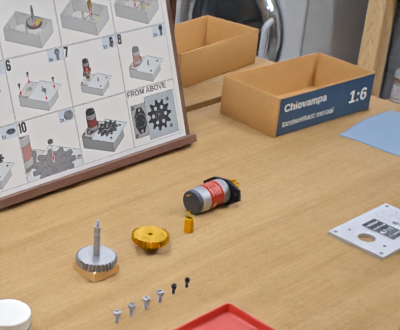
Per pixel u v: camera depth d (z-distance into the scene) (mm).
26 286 1061
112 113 1335
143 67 1364
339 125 1524
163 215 1226
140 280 1079
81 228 1188
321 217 1231
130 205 1249
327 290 1069
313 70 1663
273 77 1604
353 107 1564
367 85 1562
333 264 1122
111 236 1171
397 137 1483
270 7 3069
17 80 1227
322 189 1307
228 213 1235
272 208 1251
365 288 1075
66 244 1150
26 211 1226
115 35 1325
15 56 1222
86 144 1310
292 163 1384
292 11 3046
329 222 1219
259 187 1308
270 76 1598
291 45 3091
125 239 1165
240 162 1383
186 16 3371
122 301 1038
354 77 1534
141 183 1311
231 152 1415
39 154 1260
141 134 1374
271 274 1098
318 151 1427
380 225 1203
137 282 1075
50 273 1088
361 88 1555
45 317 1006
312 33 3086
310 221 1220
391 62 3493
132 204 1252
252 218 1224
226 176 1338
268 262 1123
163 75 1391
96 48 1306
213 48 1687
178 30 1799
